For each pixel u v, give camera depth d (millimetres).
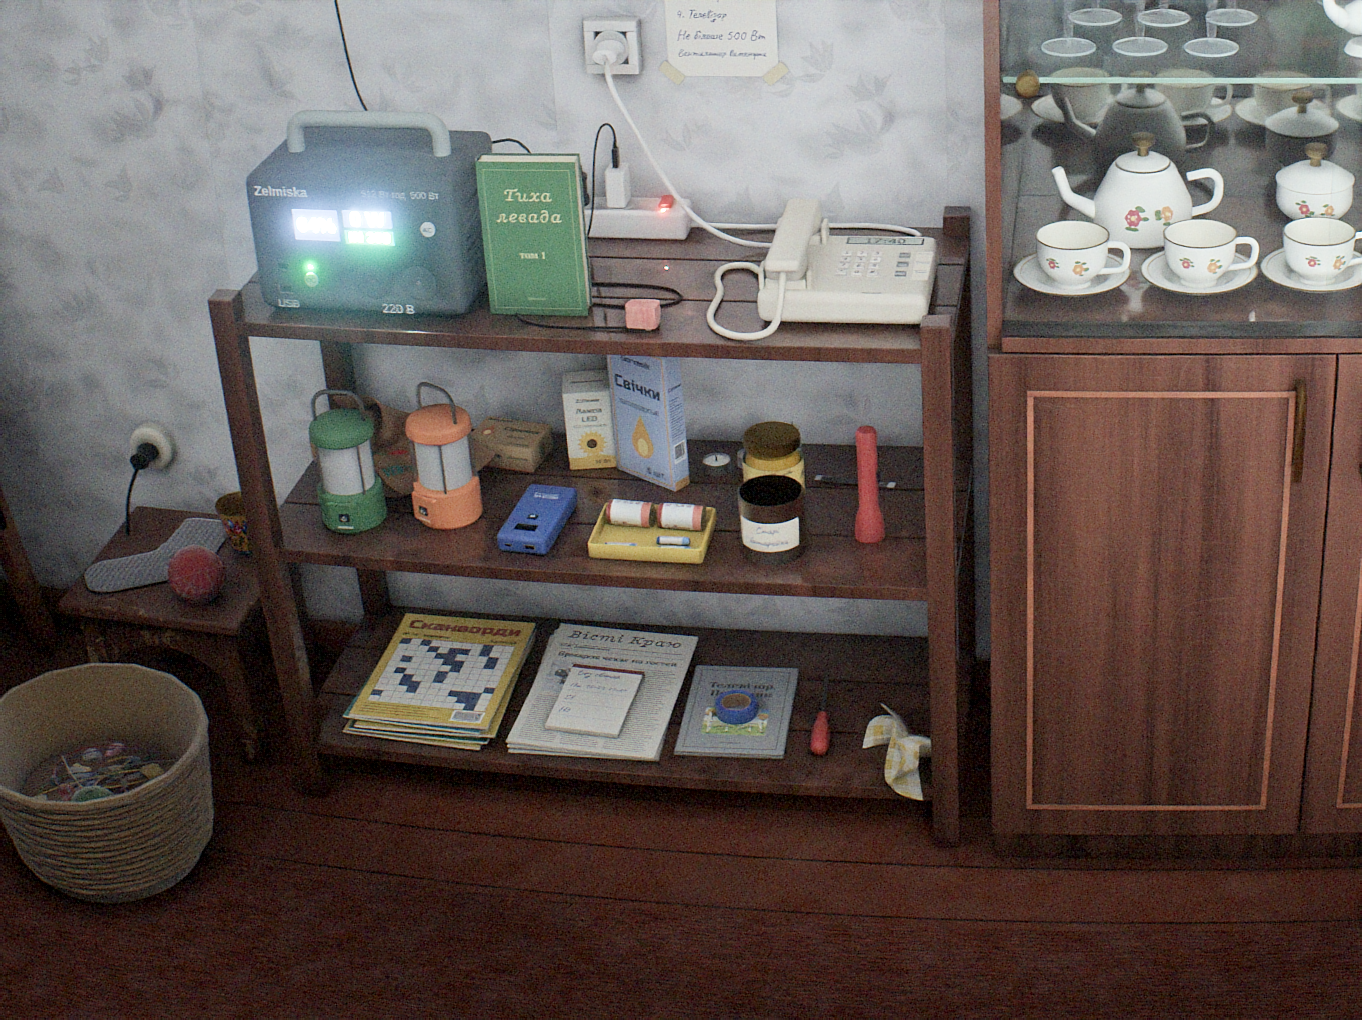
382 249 2463
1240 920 2437
